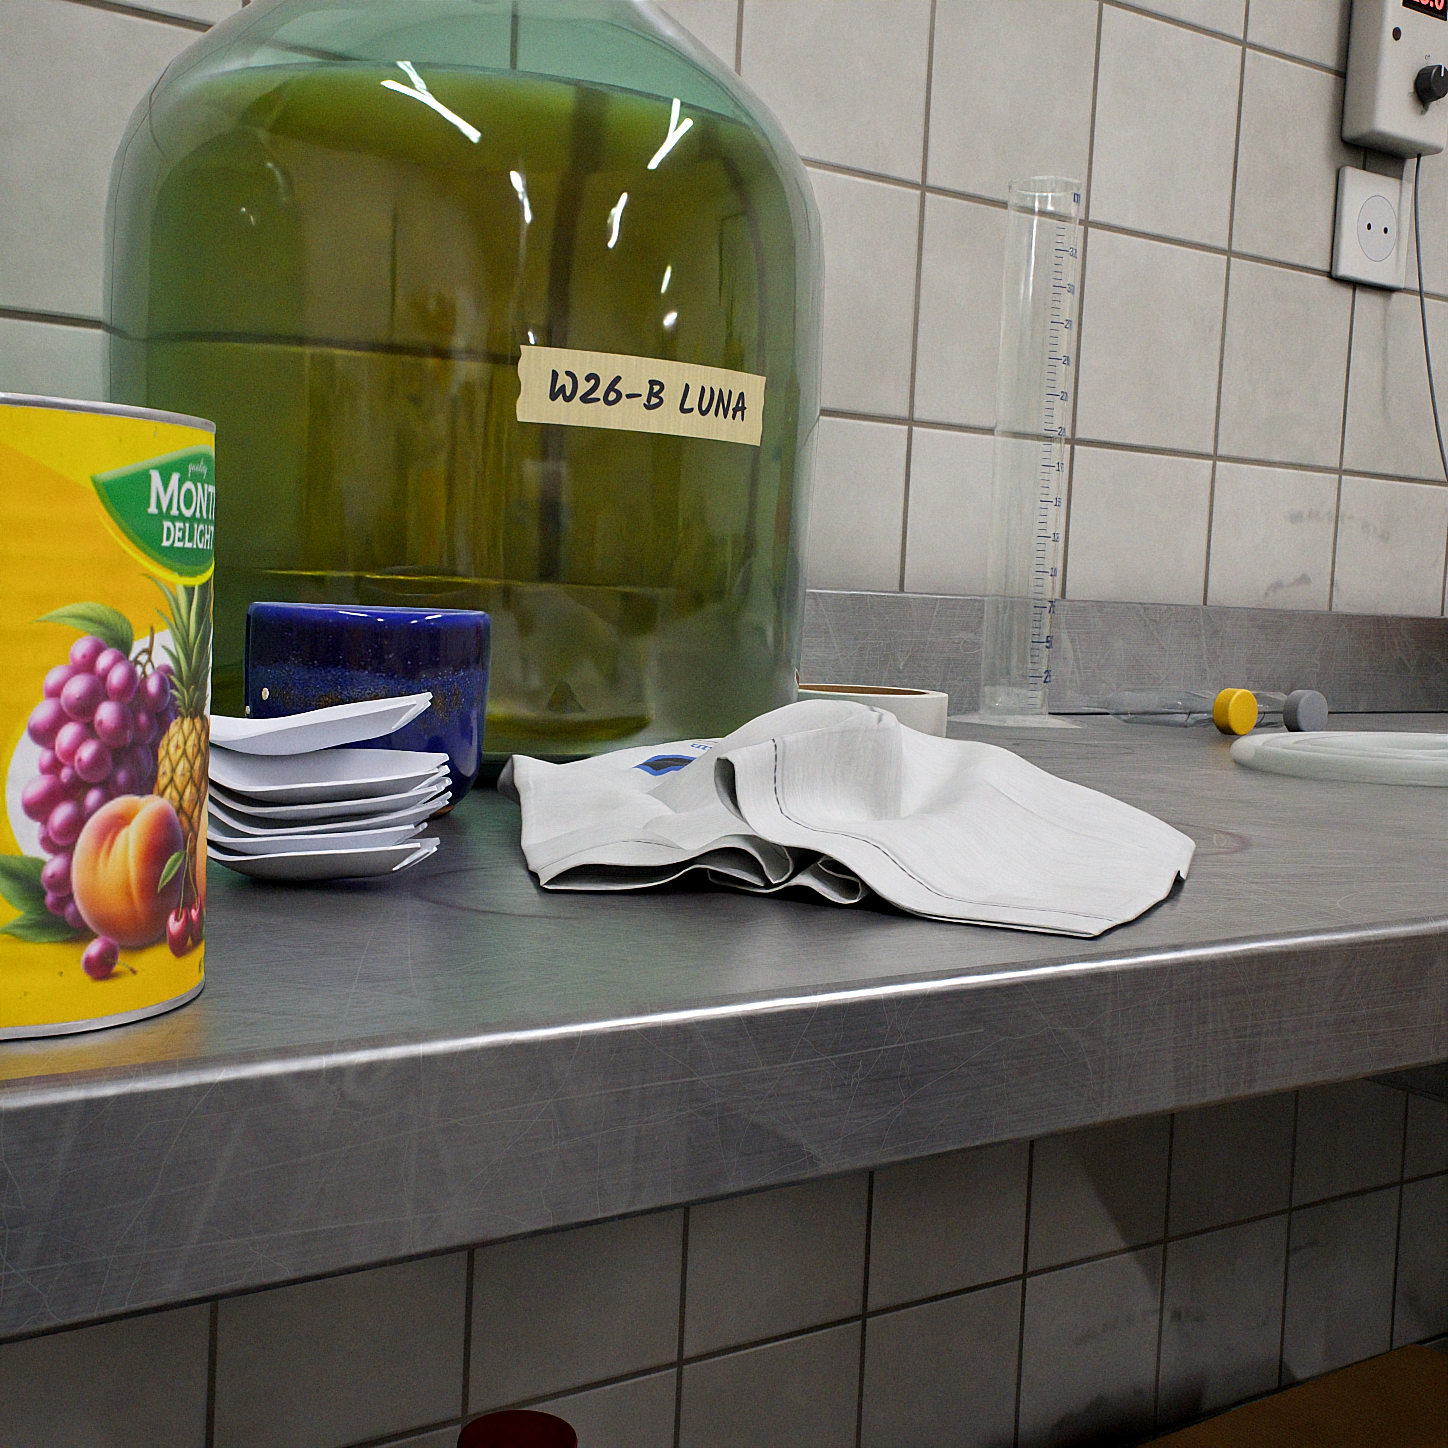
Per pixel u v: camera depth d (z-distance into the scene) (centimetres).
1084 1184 132.5
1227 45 130.7
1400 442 146.5
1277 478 138.2
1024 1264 129.5
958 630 116.9
